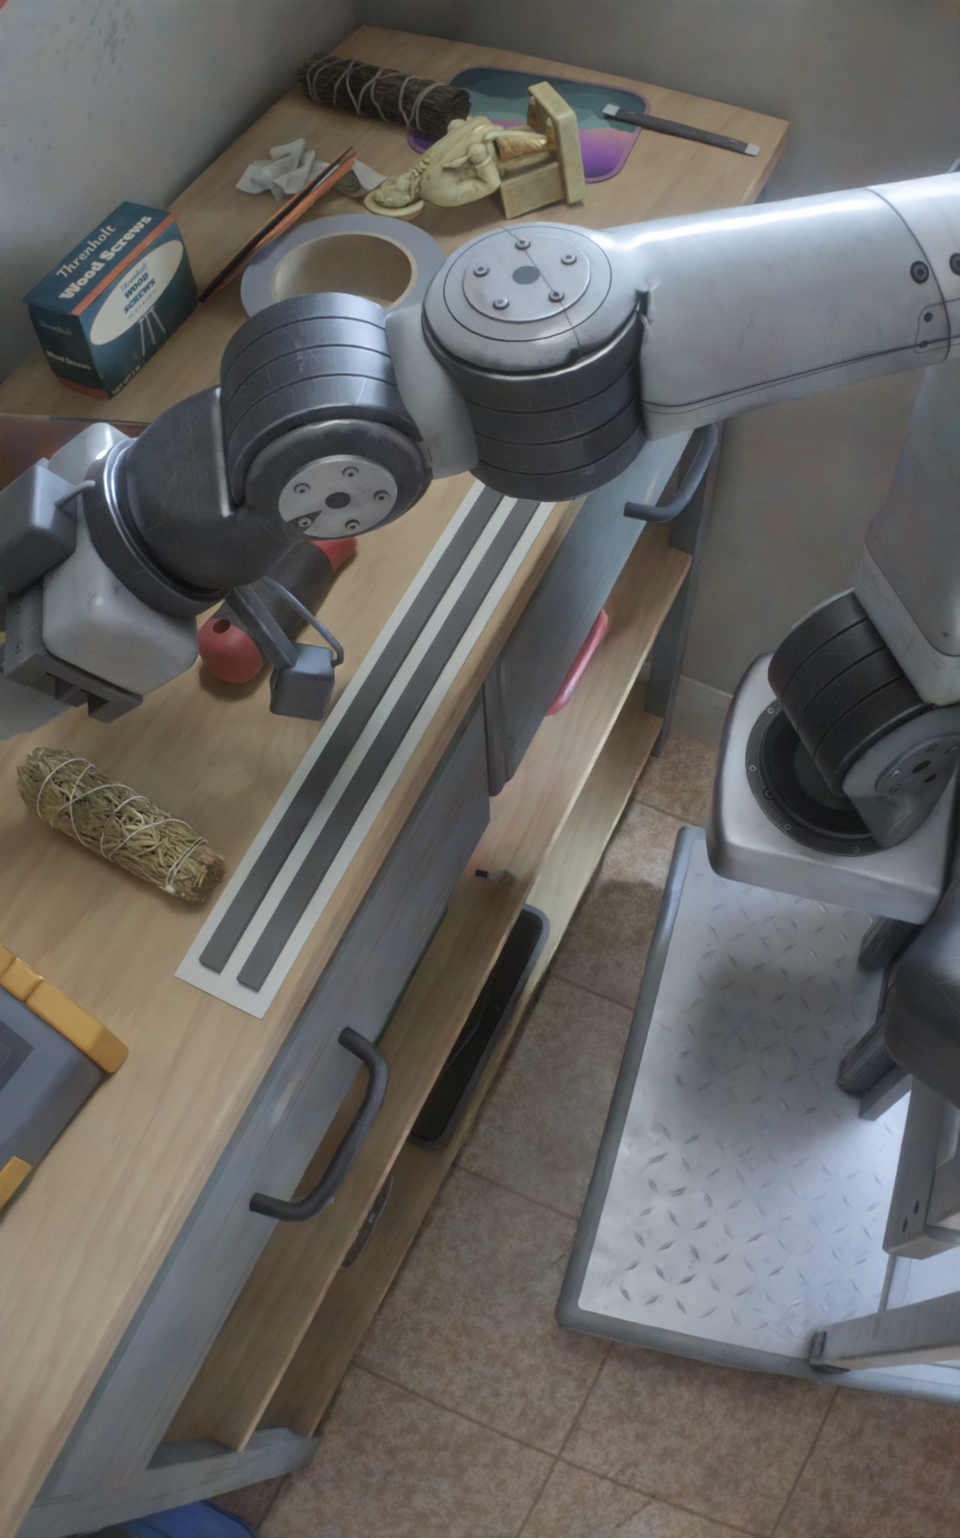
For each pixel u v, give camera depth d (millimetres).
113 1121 495
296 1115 600
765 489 1183
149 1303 495
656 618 1185
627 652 1168
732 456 1166
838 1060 1254
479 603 607
